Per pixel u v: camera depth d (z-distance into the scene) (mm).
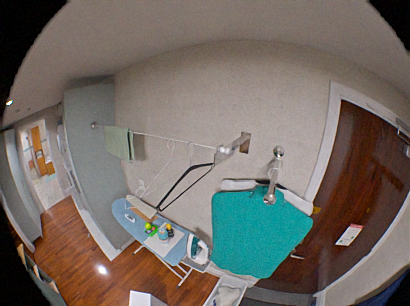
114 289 876
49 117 1290
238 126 709
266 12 249
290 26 295
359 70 313
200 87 715
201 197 992
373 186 443
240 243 628
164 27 376
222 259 733
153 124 957
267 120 636
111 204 1332
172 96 808
